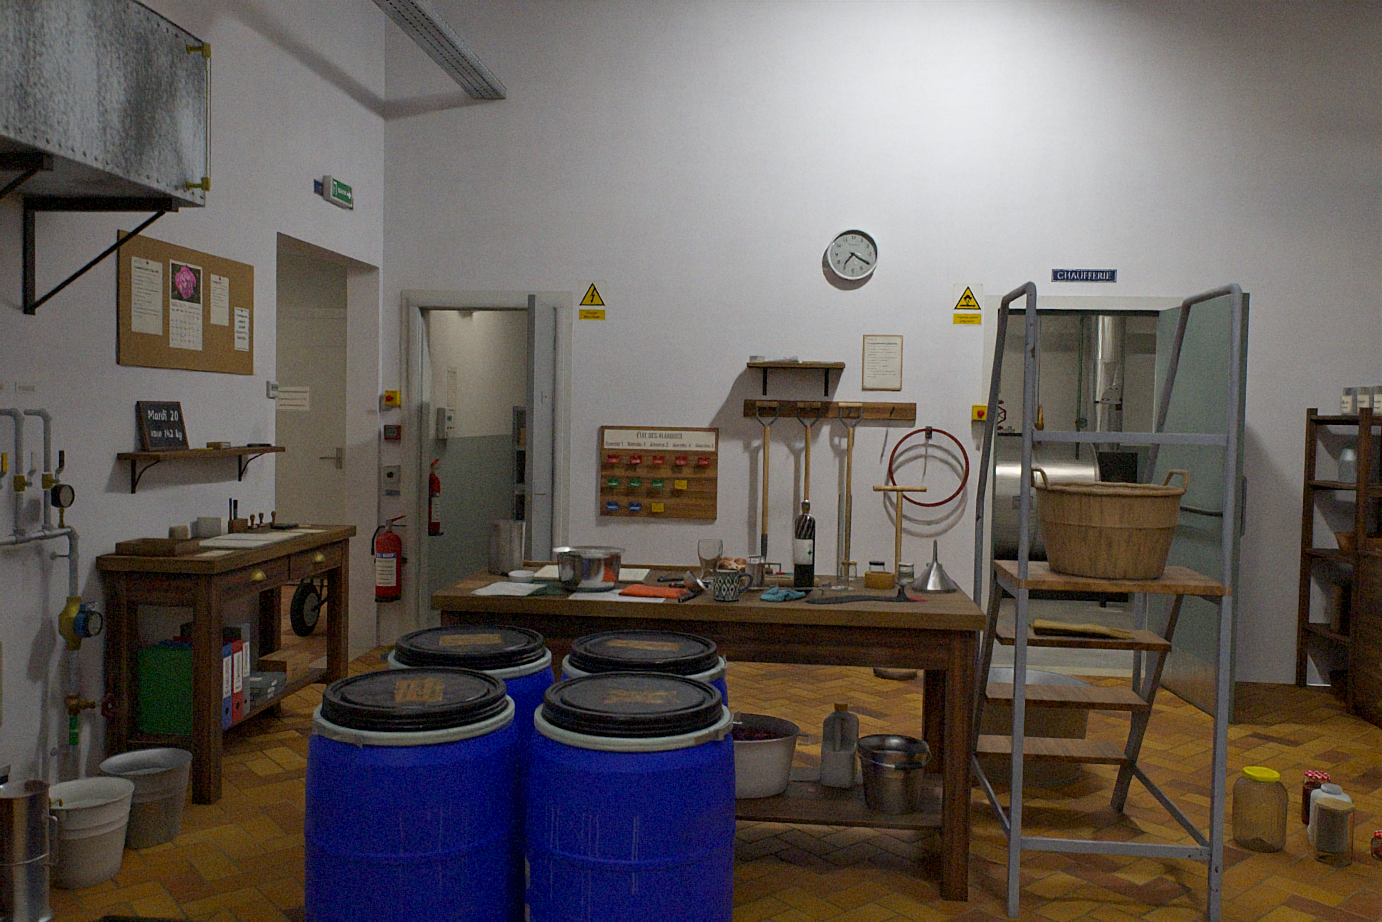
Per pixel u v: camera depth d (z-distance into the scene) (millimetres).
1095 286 6219
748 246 6400
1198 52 6121
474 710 2448
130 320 4123
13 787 3088
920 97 6276
